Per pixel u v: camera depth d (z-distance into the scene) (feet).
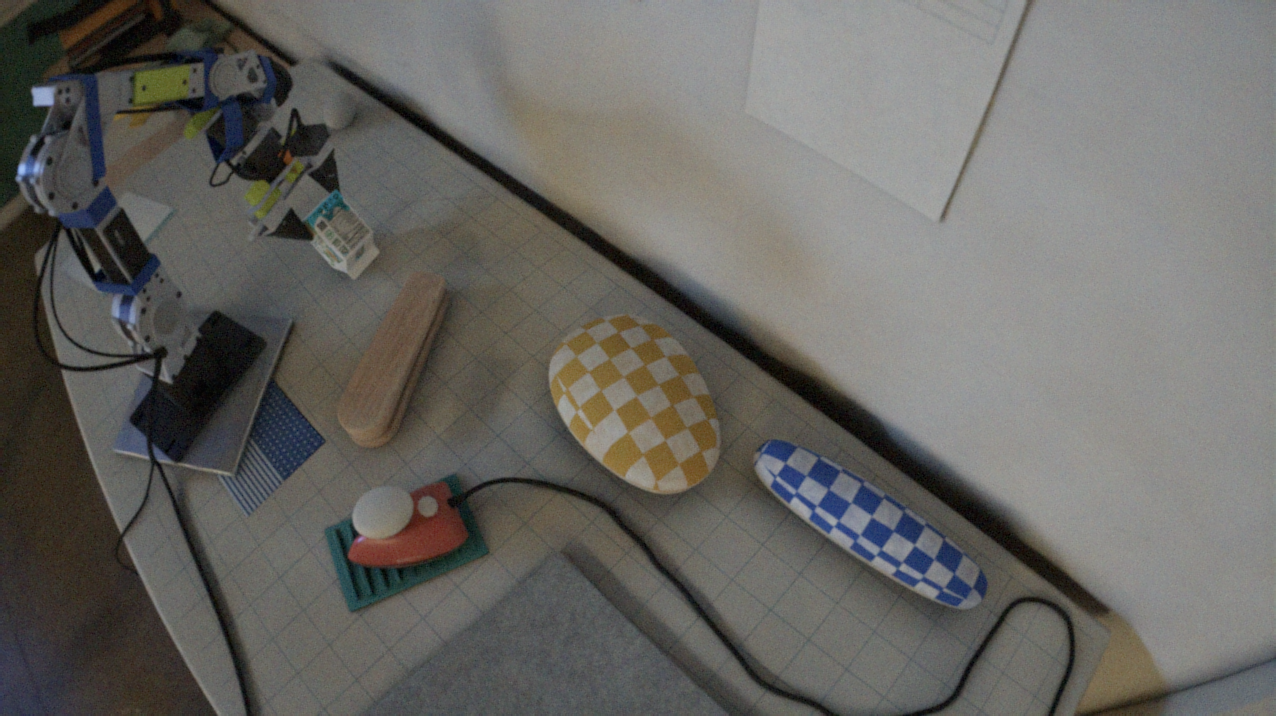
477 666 1.969
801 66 1.741
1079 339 1.655
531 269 2.945
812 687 2.009
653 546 2.274
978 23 1.298
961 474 2.397
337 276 2.896
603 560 2.238
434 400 2.556
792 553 2.274
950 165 1.617
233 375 2.496
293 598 2.069
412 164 3.342
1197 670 1.961
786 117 1.907
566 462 2.438
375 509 1.962
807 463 2.259
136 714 3.971
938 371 2.158
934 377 2.190
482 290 2.870
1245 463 1.403
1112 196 1.334
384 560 2.099
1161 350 1.461
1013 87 1.356
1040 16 1.189
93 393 2.465
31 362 5.869
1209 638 1.831
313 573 2.130
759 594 2.189
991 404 2.066
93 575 4.601
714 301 2.843
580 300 2.856
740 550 2.276
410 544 2.081
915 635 2.106
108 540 4.823
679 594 2.181
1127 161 1.251
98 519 4.923
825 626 2.127
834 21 1.567
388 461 2.399
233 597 2.040
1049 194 1.466
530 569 2.206
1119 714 2.445
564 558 2.196
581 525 2.305
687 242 2.703
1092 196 1.377
